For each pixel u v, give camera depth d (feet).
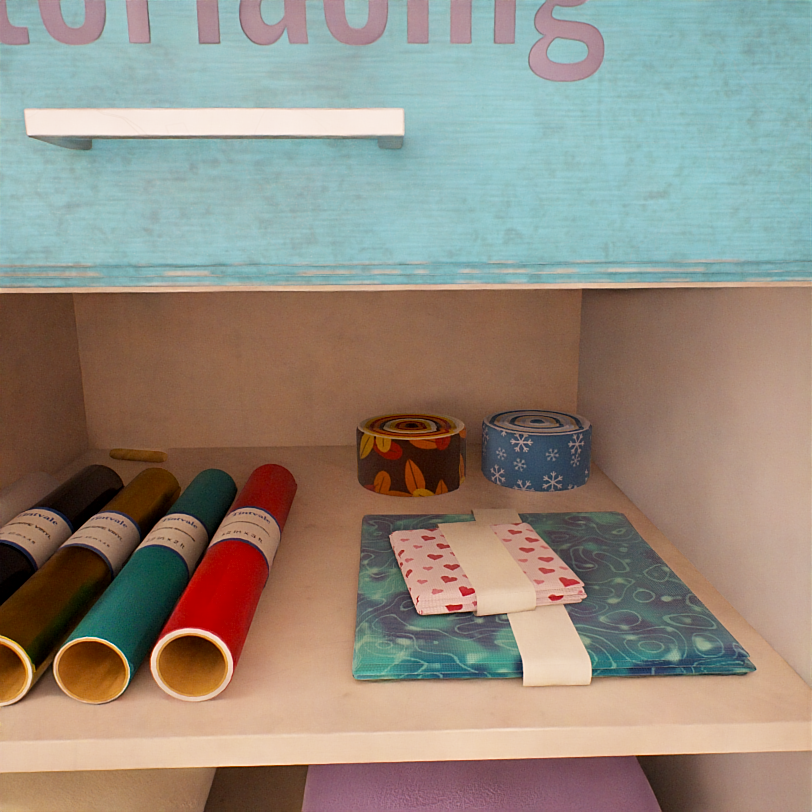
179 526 1.831
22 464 2.482
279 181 0.996
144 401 3.014
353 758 1.286
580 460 2.500
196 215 1.002
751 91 0.989
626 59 0.975
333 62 0.965
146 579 1.556
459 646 1.447
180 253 1.013
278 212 1.005
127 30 0.948
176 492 2.257
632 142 0.999
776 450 1.512
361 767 1.750
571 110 0.987
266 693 1.389
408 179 1.000
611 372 2.599
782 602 1.496
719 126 0.998
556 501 2.399
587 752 1.298
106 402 3.009
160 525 1.837
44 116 0.856
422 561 1.697
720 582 1.773
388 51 0.964
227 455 2.941
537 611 1.574
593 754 1.300
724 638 1.470
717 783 1.803
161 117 0.860
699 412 1.879
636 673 1.408
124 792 1.548
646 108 0.990
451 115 0.984
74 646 1.405
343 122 0.867
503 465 2.516
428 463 2.413
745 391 1.638
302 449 3.019
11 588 1.603
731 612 1.679
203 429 3.048
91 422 3.026
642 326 2.283
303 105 0.975
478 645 1.450
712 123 0.997
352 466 2.787
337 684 1.416
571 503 2.380
